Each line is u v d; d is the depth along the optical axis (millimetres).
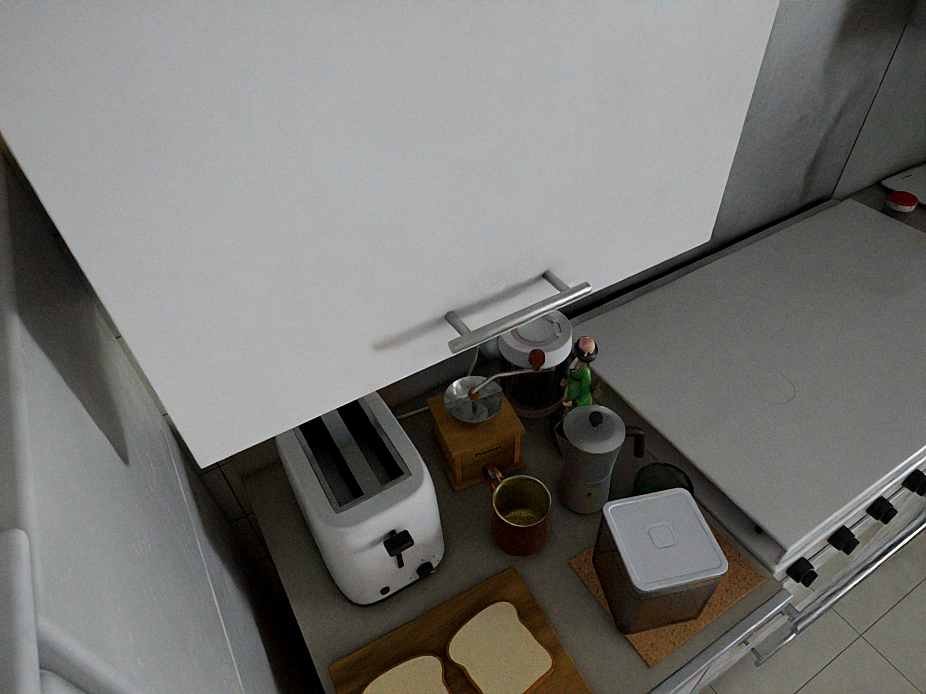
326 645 799
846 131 1360
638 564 718
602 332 1145
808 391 1020
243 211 386
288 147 377
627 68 483
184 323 411
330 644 799
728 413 993
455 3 378
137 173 340
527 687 729
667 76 512
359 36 359
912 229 1350
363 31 359
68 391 429
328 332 483
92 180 330
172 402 444
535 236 544
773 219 1423
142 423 659
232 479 997
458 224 487
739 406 1002
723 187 655
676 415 994
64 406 404
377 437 830
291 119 367
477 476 968
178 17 307
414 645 781
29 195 606
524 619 800
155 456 648
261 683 672
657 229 636
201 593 570
